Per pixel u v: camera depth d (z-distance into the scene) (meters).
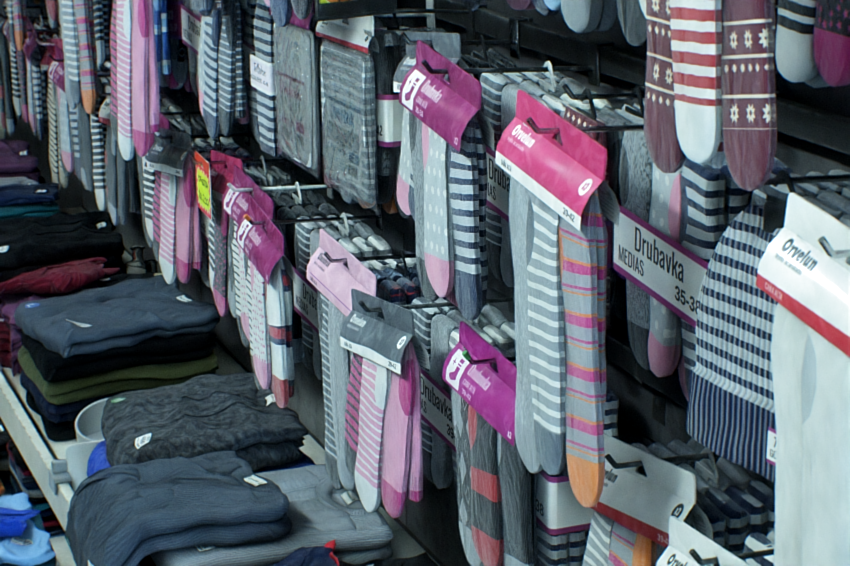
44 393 3.283
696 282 1.698
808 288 1.307
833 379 1.290
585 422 1.675
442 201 1.999
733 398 1.582
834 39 1.497
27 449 3.213
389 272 2.532
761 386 1.551
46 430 3.307
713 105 1.403
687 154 1.446
